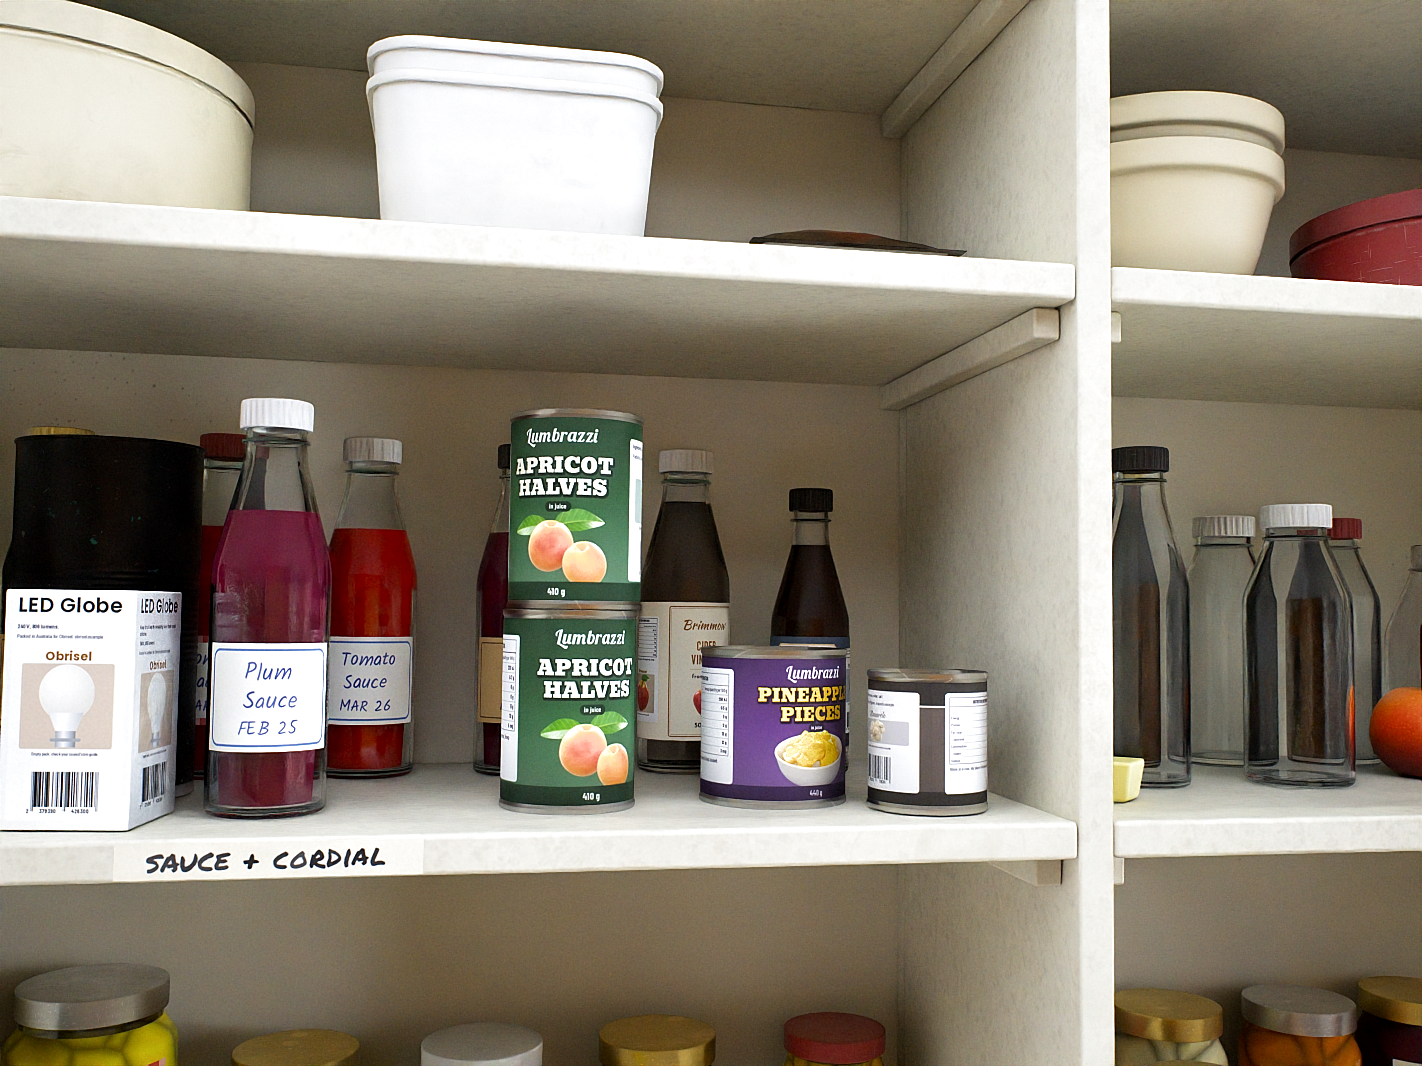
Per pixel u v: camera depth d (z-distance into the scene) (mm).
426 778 851
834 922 985
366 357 917
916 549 969
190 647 765
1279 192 874
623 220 761
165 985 828
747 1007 969
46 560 721
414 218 737
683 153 994
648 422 979
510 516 743
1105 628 715
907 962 969
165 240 636
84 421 906
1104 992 703
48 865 611
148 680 661
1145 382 979
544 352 891
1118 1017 955
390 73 733
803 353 884
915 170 990
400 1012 924
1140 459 857
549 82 744
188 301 752
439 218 739
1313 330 794
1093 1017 702
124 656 642
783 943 977
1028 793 770
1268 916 1050
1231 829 722
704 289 709
